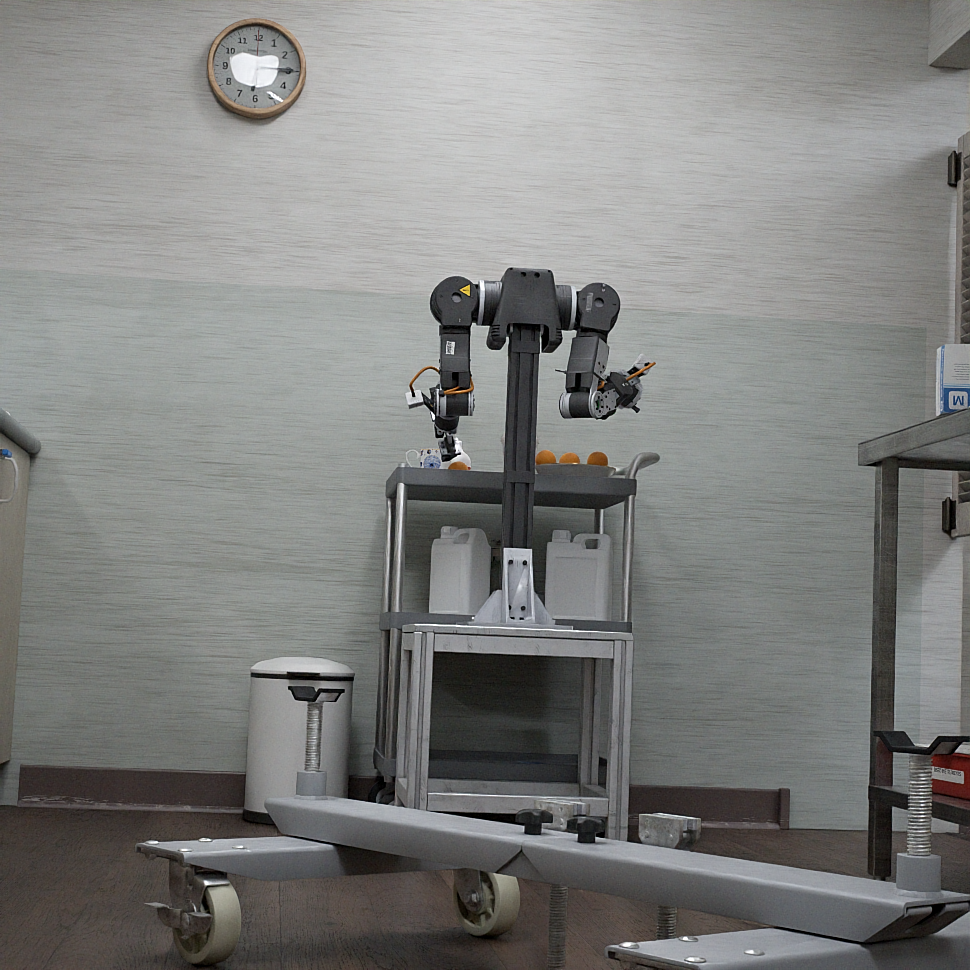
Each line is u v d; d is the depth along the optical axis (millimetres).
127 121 4492
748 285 4643
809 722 4558
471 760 4373
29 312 4422
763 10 4715
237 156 4517
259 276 4496
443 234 4561
